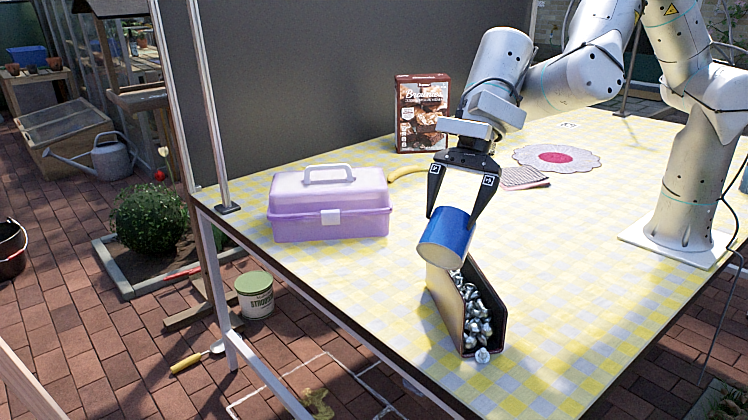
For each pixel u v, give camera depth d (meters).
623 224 1.329
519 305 1.021
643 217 1.343
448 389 0.822
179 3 1.391
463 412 0.802
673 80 1.125
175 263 2.622
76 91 4.758
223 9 1.477
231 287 2.447
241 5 1.508
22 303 2.367
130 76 3.400
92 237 2.952
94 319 2.243
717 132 1.059
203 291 2.352
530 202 1.466
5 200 3.475
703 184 1.116
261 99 1.656
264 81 1.642
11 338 2.136
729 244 1.157
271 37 1.607
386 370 1.915
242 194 1.568
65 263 2.690
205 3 1.437
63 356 2.029
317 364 1.954
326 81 1.805
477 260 1.182
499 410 0.781
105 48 1.756
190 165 1.546
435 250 0.844
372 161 1.811
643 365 1.908
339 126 1.913
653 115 3.452
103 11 1.492
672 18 1.022
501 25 2.367
